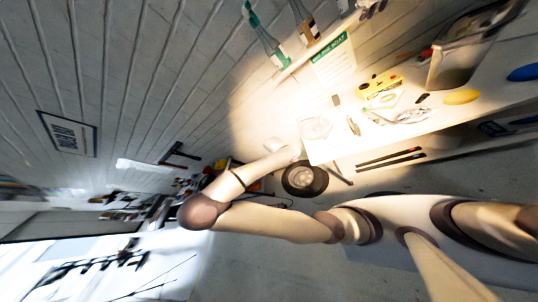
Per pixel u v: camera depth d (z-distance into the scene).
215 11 0.474
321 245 1.098
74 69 0.621
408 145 0.888
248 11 0.413
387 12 0.500
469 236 0.283
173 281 2.113
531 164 0.701
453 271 0.123
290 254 1.214
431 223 0.352
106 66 0.616
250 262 1.429
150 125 0.994
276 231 0.264
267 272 1.252
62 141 1.104
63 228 4.879
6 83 0.662
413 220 0.376
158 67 0.632
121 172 1.811
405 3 0.481
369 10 0.289
